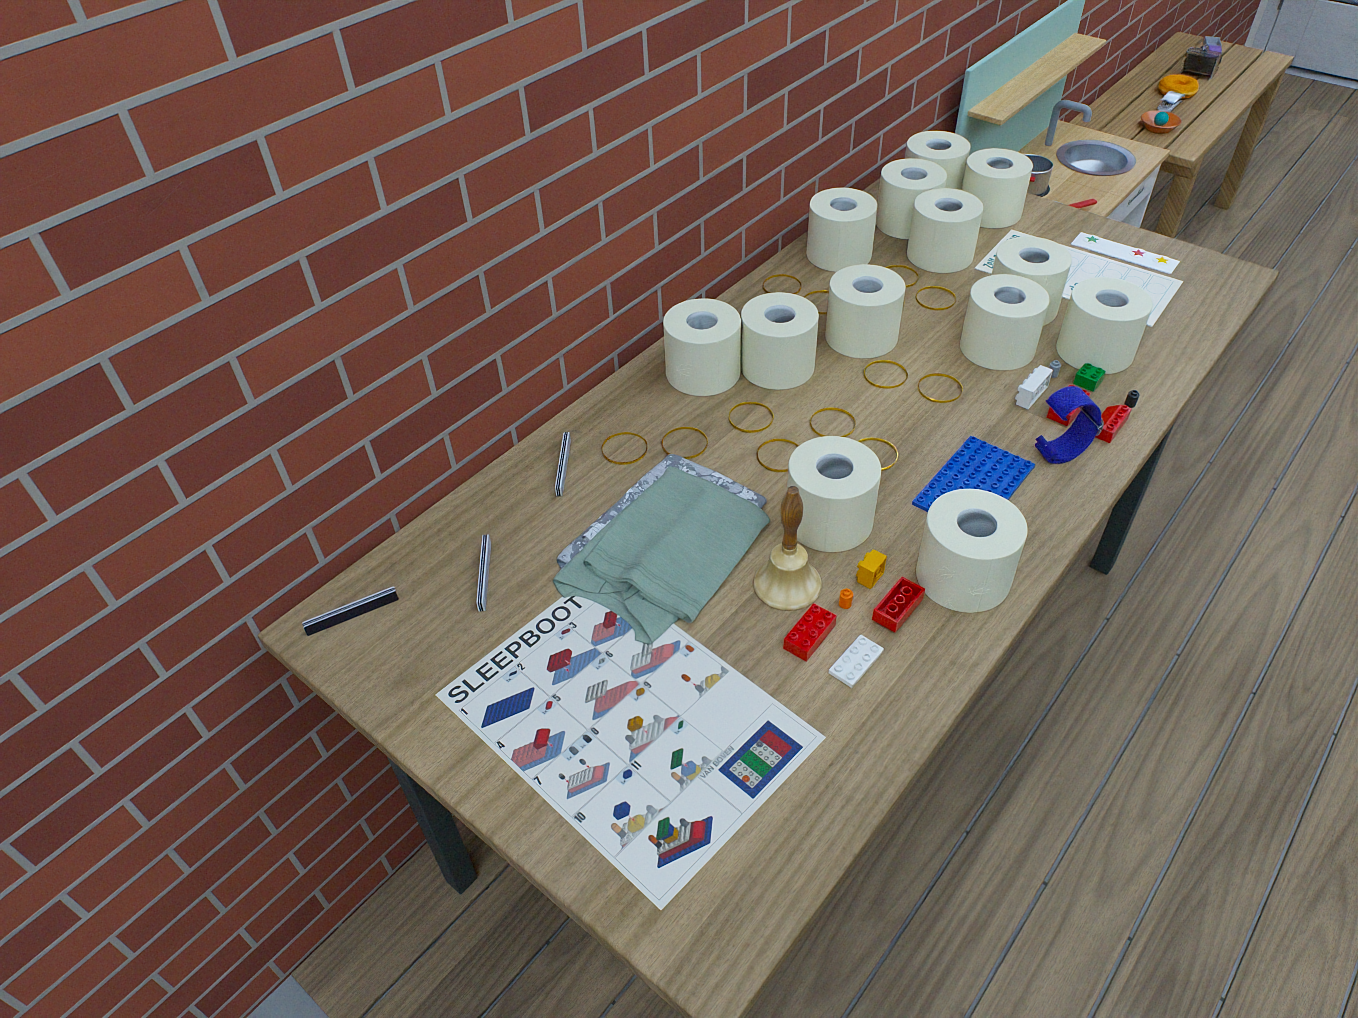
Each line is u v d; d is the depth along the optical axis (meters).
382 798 1.584
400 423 1.249
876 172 1.953
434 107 1.079
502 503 1.309
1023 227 1.753
